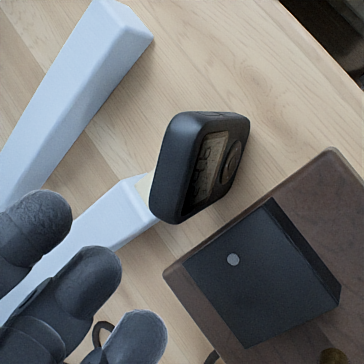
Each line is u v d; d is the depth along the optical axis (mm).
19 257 71
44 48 236
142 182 185
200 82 183
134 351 80
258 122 172
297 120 163
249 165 179
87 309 82
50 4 226
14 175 231
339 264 144
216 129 128
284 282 138
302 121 162
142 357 80
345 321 147
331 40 905
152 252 221
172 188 122
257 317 147
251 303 147
